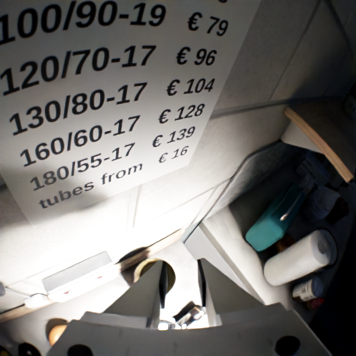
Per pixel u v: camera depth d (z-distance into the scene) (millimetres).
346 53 362
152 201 317
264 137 424
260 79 227
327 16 175
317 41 224
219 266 678
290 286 580
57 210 183
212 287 87
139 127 172
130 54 111
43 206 165
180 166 275
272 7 129
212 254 688
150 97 152
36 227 178
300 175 958
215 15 114
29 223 172
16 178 122
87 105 122
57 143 129
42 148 122
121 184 222
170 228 518
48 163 135
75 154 148
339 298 1449
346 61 418
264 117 335
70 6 63
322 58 288
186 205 444
